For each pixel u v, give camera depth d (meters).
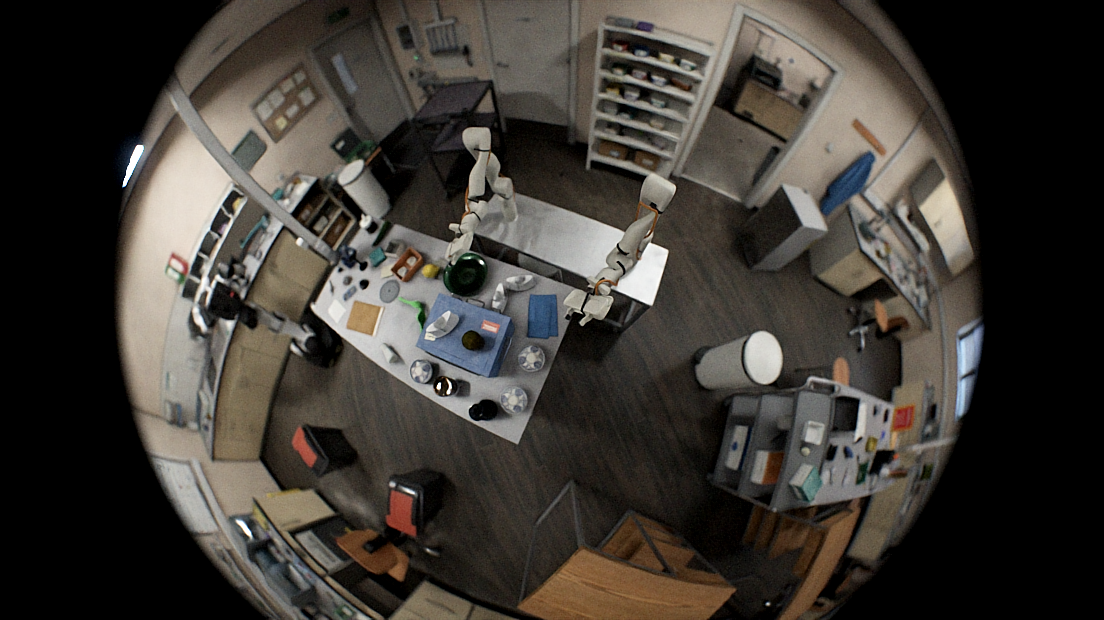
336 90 1.839
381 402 1.839
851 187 1.315
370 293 1.313
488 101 2.714
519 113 2.767
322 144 2.019
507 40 1.872
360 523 1.334
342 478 1.514
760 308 2.049
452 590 1.111
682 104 1.850
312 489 1.330
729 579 0.961
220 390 0.977
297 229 1.032
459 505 1.511
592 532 1.406
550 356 1.158
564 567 0.657
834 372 1.254
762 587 0.751
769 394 1.226
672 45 1.423
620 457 1.652
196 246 0.803
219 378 0.979
